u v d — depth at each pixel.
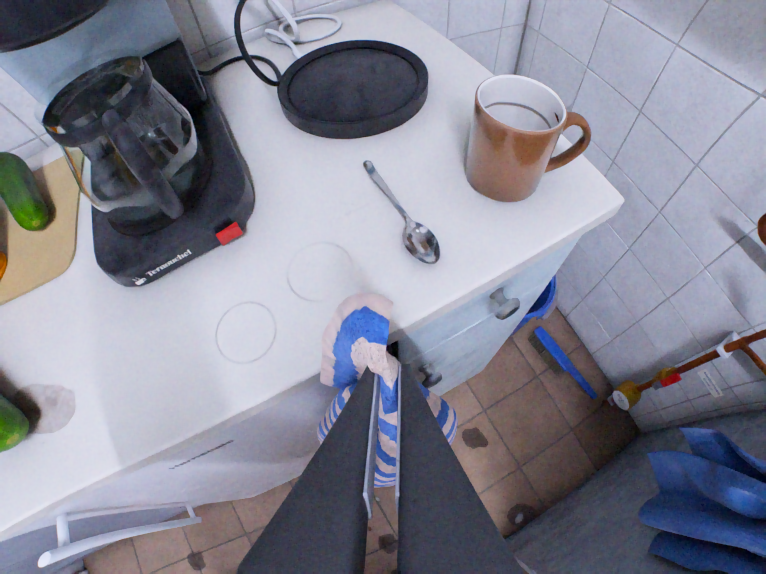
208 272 0.349
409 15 0.542
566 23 0.657
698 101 0.499
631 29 0.538
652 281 0.796
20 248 0.375
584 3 0.590
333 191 0.383
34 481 0.263
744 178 0.487
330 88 0.434
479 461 1.059
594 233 0.925
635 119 0.642
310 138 0.418
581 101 0.748
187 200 0.338
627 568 0.460
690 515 0.382
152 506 0.515
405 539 0.094
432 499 0.105
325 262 0.348
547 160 0.323
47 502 0.256
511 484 1.022
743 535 0.322
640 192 0.721
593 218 0.360
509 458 1.057
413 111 0.417
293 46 0.492
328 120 0.409
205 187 0.348
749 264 0.536
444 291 0.331
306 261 0.350
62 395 0.298
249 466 0.569
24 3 0.149
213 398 0.298
